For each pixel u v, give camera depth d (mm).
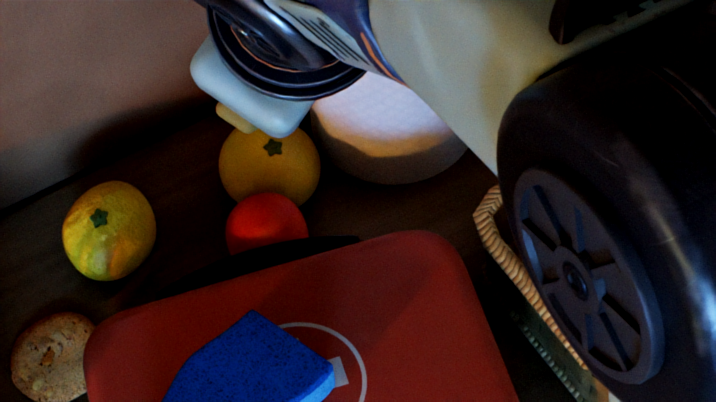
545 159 253
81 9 890
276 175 968
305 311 882
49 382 939
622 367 262
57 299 975
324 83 503
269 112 523
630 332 251
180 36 967
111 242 942
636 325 249
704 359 238
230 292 888
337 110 962
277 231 934
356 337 874
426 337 874
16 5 853
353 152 996
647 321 243
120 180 1021
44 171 1003
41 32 886
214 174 1024
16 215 1006
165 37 959
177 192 1016
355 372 863
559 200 253
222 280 923
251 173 967
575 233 251
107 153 1028
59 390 937
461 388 859
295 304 885
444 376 862
